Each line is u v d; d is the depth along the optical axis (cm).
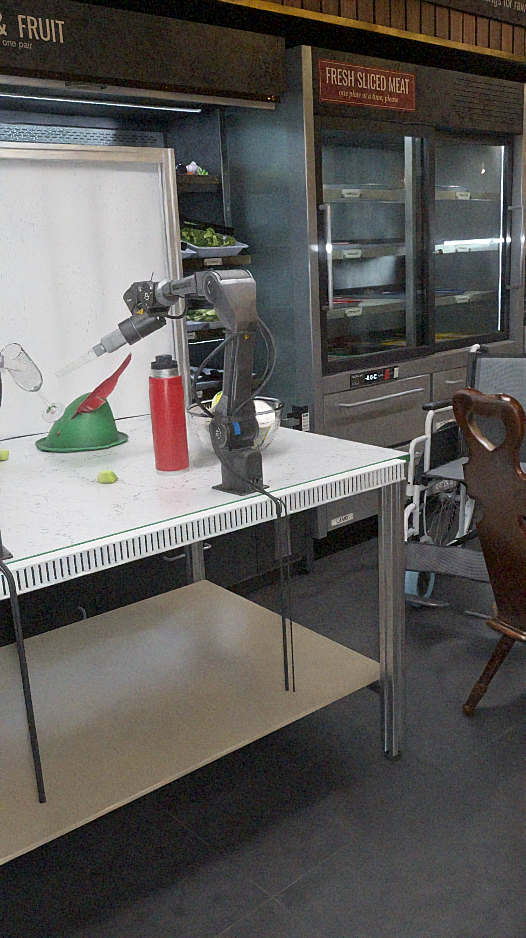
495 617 210.5
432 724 224.1
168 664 216.3
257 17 303.4
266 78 285.2
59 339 233.0
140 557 144.6
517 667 251.9
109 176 234.4
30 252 223.3
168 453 179.2
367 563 342.4
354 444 201.0
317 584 323.4
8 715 195.4
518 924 156.2
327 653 217.8
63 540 141.7
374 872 171.6
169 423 177.5
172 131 340.4
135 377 250.8
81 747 180.9
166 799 198.6
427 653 263.7
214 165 324.7
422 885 167.3
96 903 167.0
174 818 191.6
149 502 161.5
